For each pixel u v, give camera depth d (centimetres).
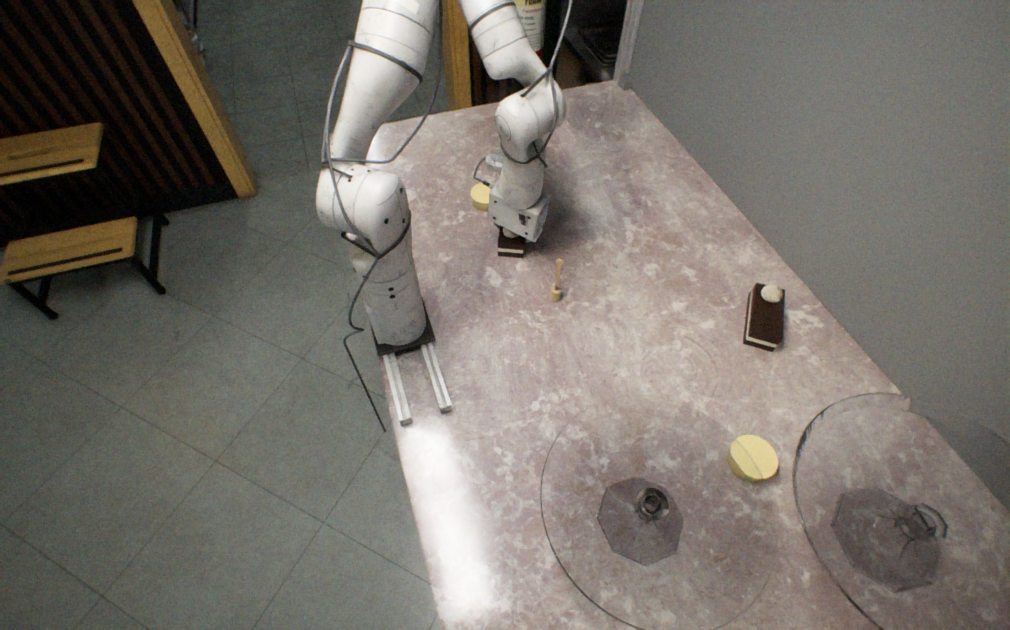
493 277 101.4
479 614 67.7
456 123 131.3
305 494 147.9
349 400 165.4
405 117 256.2
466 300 98.1
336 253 202.5
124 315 184.3
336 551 139.1
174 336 179.2
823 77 85.3
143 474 150.9
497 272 102.2
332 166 62.9
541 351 91.5
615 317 96.0
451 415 84.2
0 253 201.2
